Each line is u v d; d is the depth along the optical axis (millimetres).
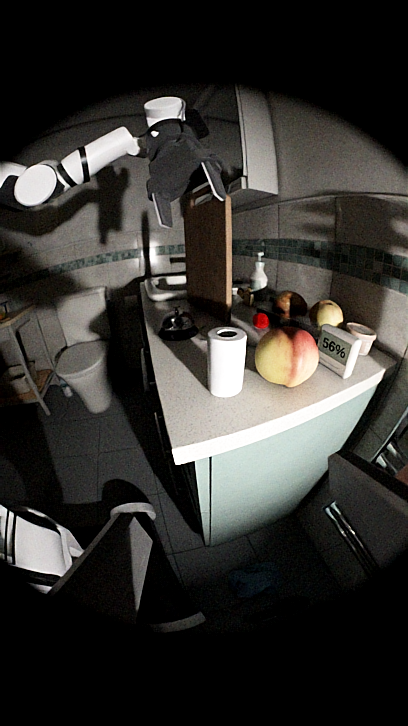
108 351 1386
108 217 1199
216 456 218
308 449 309
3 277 1052
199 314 527
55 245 1150
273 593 391
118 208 1187
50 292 1304
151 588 358
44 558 151
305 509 655
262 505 416
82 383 1120
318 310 384
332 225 379
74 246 1210
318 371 288
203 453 201
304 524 653
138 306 1625
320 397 237
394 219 211
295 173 413
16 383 1169
